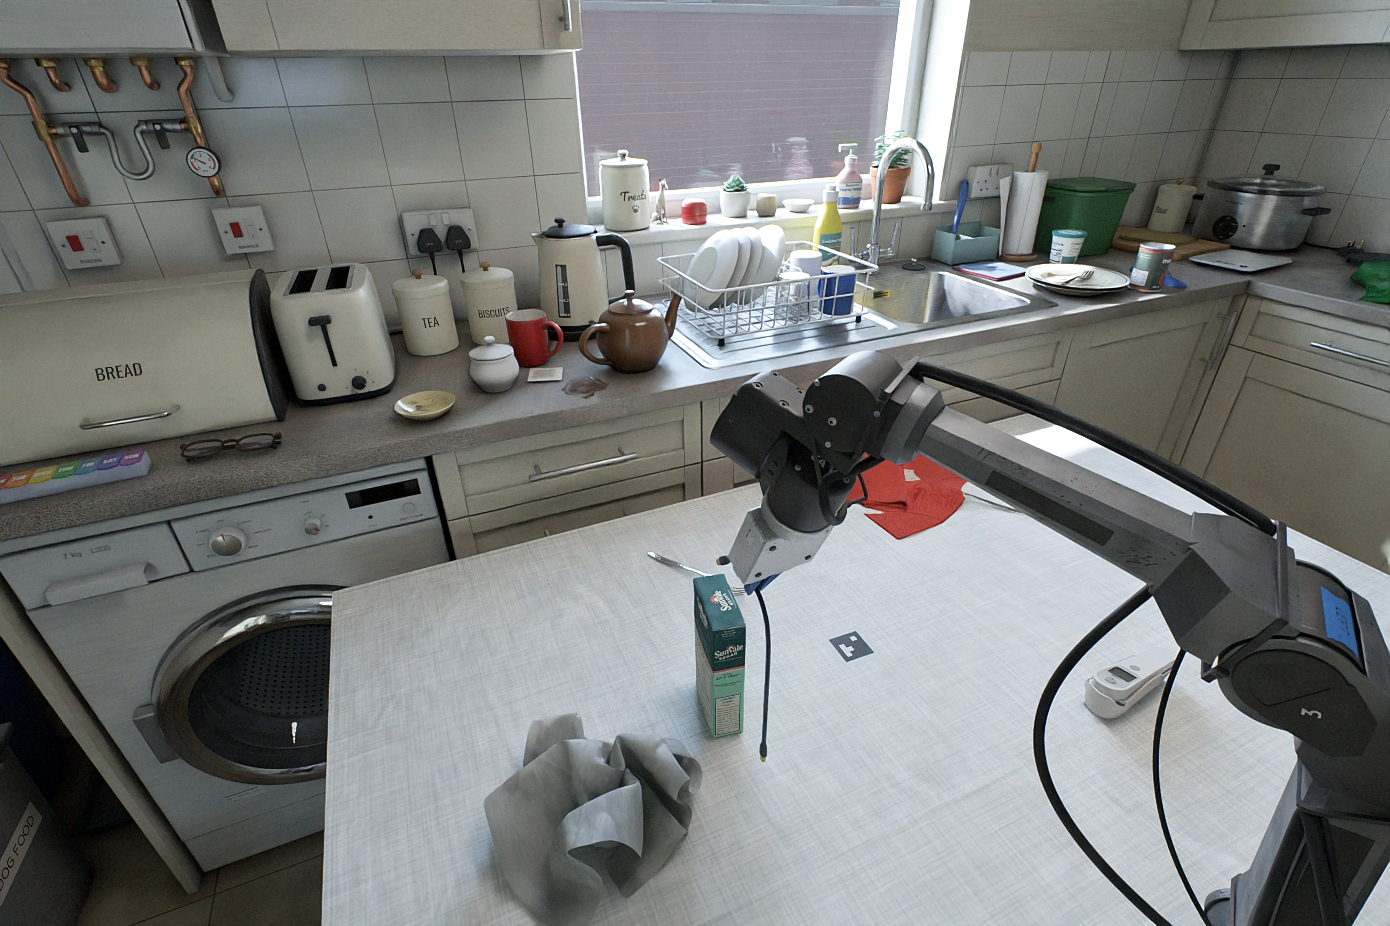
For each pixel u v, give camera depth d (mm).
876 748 785
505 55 1395
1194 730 800
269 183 1335
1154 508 384
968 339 1476
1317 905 396
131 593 1059
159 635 1107
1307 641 330
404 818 720
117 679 1112
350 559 1180
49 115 1168
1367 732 328
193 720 1162
